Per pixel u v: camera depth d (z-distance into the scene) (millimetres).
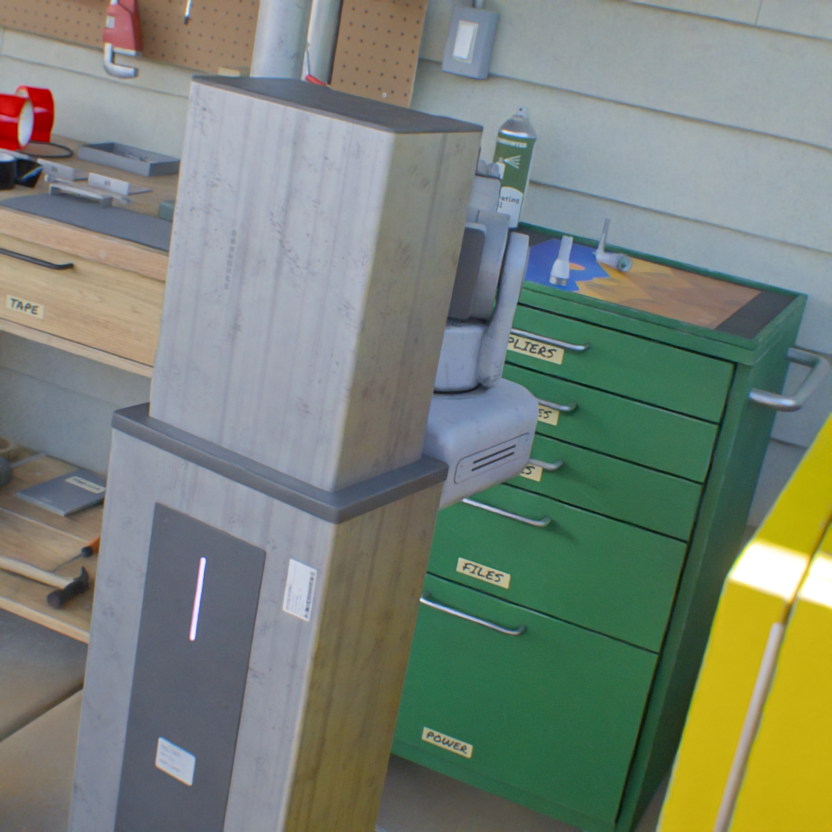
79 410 3024
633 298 2065
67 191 2334
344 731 1346
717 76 2325
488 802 2467
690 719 773
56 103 2873
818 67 2260
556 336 2018
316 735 1301
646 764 2127
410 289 1235
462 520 2145
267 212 1217
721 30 2311
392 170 1150
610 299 2031
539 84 2447
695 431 1965
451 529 2157
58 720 2474
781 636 741
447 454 1358
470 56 2437
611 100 2412
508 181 2370
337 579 1241
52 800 2255
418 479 1305
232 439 1283
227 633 1296
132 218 2192
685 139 2373
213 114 1230
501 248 1421
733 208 2359
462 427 1381
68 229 2090
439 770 2281
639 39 2366
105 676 1400
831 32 2232
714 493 1990
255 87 1231
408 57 2476
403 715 2267
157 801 1388
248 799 1322
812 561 822
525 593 2129
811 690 739
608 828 2177
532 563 2113
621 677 2094
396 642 1379
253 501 1254
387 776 2490
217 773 1335
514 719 2185
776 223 2335
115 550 1361
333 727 1324
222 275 1256
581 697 2129
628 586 2058
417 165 1180
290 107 1184
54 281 2186
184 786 1363
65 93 2861
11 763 2329
